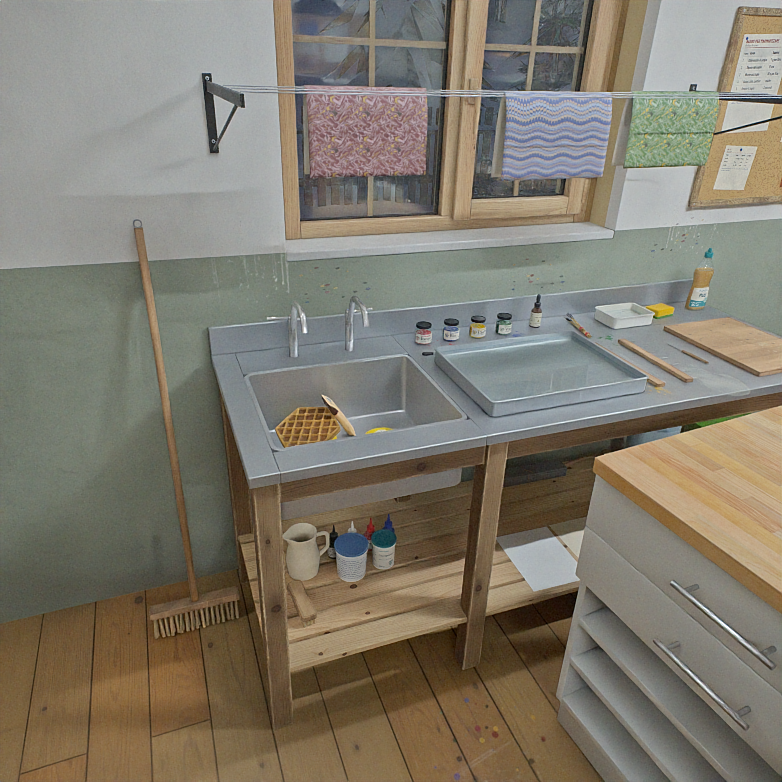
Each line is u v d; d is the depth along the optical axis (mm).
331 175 1539
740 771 1308
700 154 1896
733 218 2480
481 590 1878
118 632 2113
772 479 1370
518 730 1847
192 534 2247
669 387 1863
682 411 1859
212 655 2042
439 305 2167
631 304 2390
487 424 1637
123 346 1870
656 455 1439
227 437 2030
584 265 2329
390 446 1528
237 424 1598
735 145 2314
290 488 1488
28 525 2016
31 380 1823
